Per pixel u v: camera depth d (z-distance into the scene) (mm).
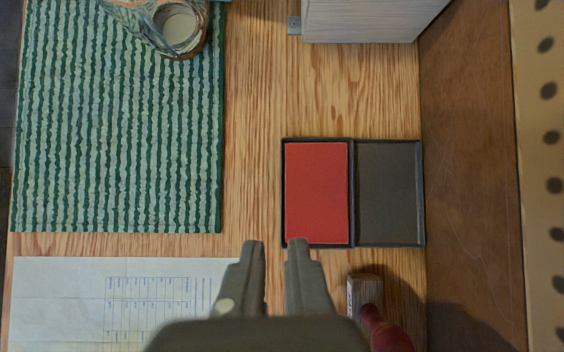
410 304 228
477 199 172
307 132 239
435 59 220
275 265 231
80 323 229
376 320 183
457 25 192
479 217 171
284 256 232
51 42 243
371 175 233
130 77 240
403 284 229
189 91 238
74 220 232
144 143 236
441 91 211
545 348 121
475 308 174
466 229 182
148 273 232
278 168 237
